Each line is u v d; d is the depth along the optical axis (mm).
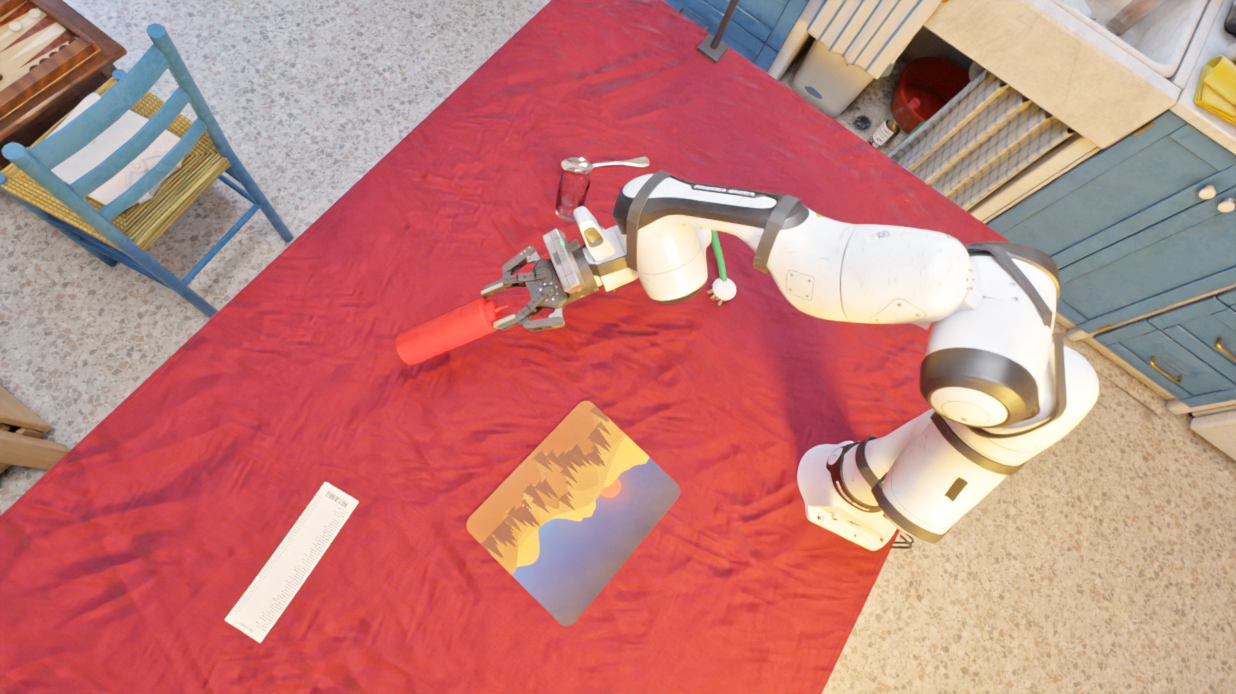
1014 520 2064
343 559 1052
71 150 1108
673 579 1128
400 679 1012
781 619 1137
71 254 1843
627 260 846
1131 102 1573
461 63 2270
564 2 1498
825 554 1186
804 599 1154
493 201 1304
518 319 935
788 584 1158
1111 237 1902
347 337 1168
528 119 1380
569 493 1142
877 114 2386
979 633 1929
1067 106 1670
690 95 1472
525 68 1420
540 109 1393
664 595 1117
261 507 1057
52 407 1711
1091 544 2082
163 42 1149
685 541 1152
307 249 1208
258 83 2114
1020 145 1937
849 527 1200
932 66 2388
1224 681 2009
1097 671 1952
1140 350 2154
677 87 1473
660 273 829
